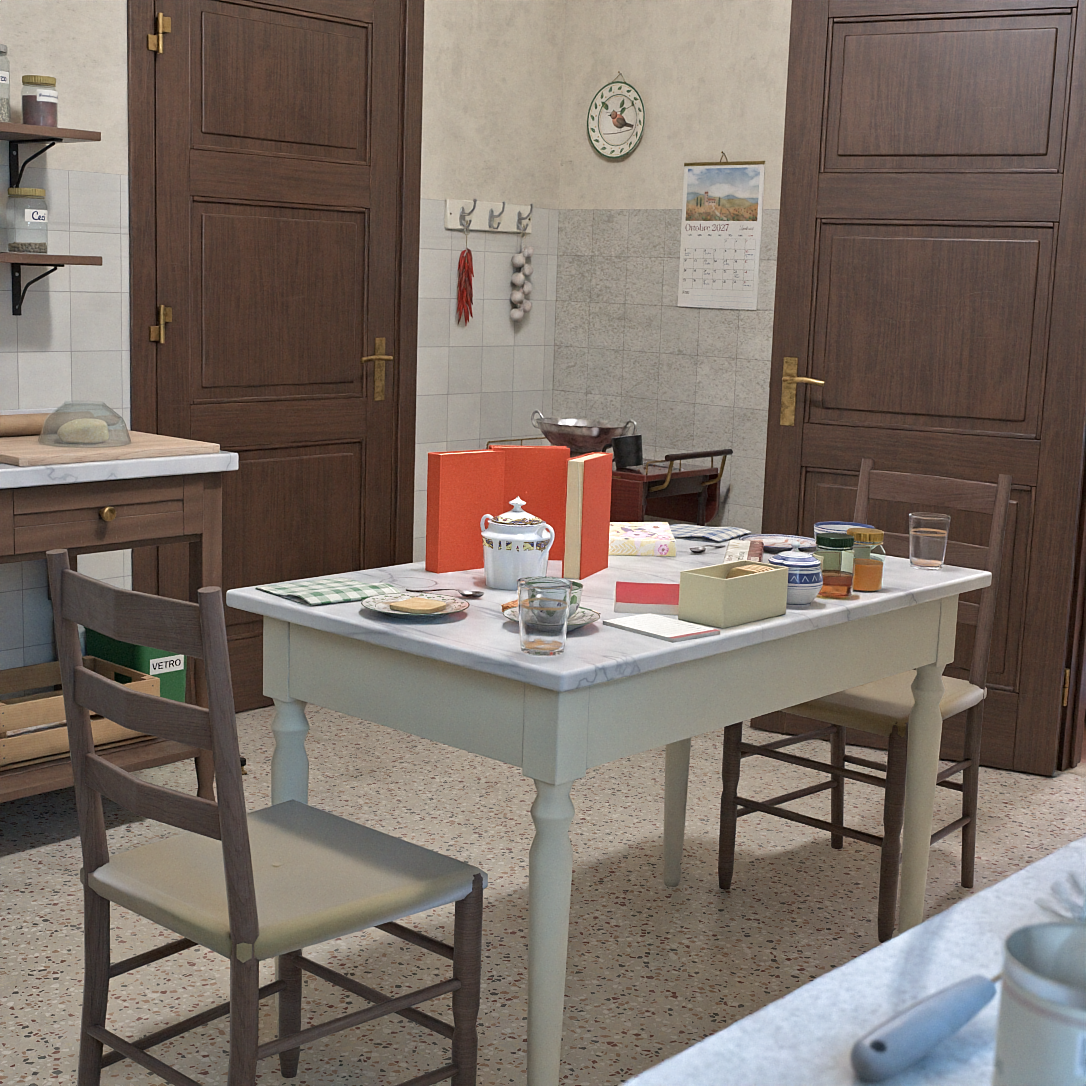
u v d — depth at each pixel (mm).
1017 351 4246
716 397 5070
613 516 4790
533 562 2663
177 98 4273
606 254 5307
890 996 882
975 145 4225
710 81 4965
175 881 2190
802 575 2583
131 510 3536
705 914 3339
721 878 3475
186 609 1946
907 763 3053
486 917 3285
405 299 4950
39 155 4004
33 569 4149
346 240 4771
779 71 4797
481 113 5099
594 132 5263
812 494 4561
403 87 4841
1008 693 4372
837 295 4445
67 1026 2756
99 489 3464
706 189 5009
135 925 3186
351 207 4769
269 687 2610
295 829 2413
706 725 2458
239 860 1992
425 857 2316
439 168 4999
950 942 958
